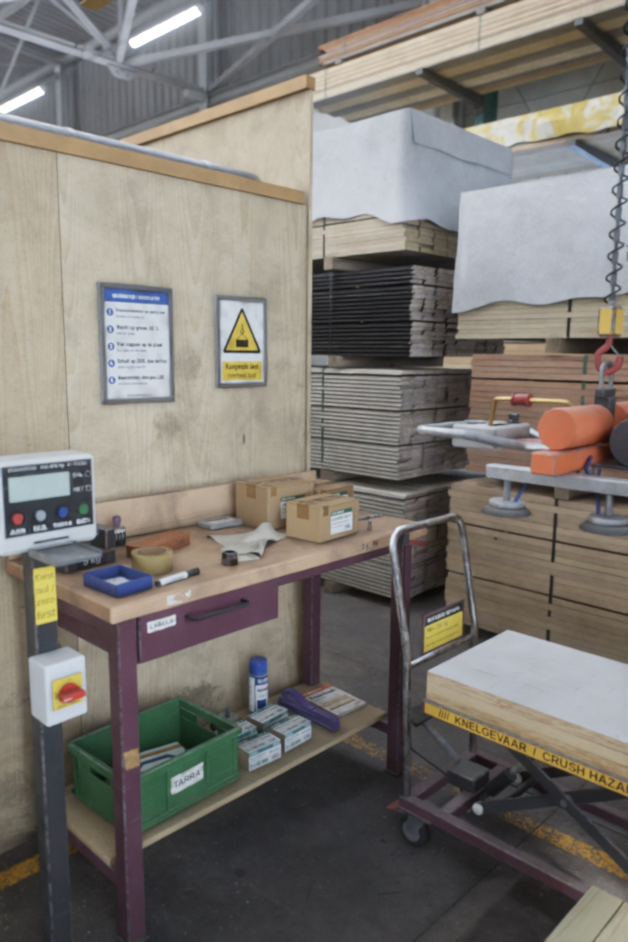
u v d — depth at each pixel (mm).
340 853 2194
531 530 3556
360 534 2327
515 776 2160
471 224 3602
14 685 2145
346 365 4424
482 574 3779
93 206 2144
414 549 4280
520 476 1752
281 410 2777
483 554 3757
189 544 2185
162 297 2336
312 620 2808
